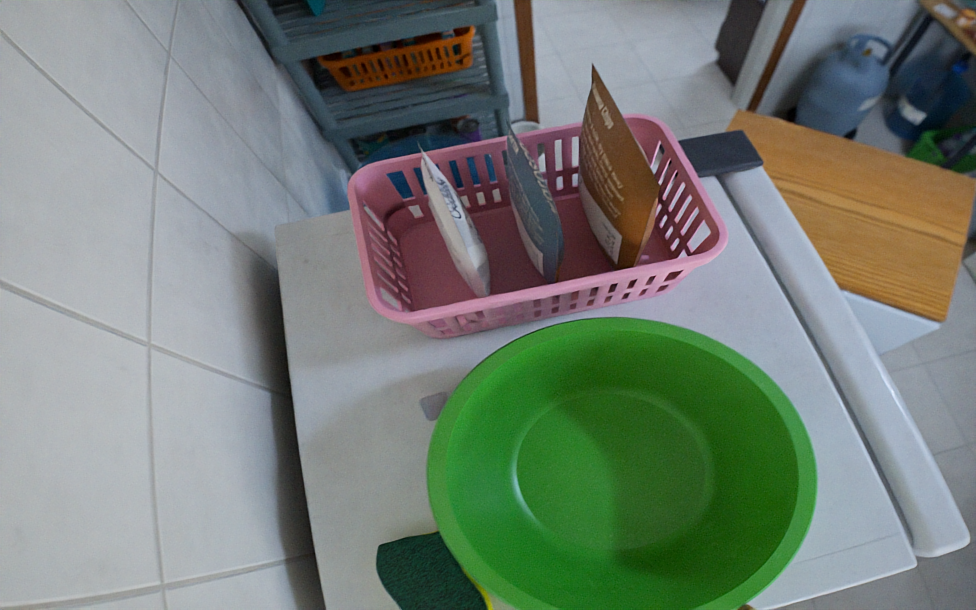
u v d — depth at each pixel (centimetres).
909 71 255.4
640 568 43.5
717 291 56.7
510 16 185.7
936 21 203.9
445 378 54.5
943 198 155.0
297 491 56.0
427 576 44.3
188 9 62.6
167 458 37.5
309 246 62.6
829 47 229.6
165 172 49.0
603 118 42.1
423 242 61.3
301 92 103.4
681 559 43.0
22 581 22.4
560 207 62.1
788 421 40.9
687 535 45.6
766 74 240.5
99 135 40.0
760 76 242.1
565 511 47.7
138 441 35.1
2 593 20.9
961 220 151.3
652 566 43.5
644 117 52.4
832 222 153.8
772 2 212.3
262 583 43.3
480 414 45.4
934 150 233.6
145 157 46.1
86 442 30.5
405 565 44.8
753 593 35.8
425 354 55.8
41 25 34.6
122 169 42.2
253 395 53.6
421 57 123.1
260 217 69.6
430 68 117.9
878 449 49.4
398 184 140.9
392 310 47.4
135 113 46.0
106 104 41.7
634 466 49.0
